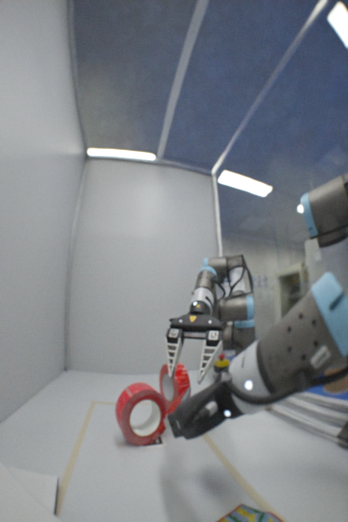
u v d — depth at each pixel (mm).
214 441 336
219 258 724
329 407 304
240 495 170
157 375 865
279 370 128
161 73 1484
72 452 245
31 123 345
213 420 170
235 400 160
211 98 1758
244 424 384
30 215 443
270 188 3254
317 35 698
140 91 1667
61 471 183
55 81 401
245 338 652
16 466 133
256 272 5449
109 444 308
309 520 71
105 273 921
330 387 1405
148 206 1059
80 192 940
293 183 3008
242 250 5447
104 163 1035
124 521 128
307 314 119
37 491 105
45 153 478
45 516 72
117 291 922
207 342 375
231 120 2018
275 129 2009
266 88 600
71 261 862
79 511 120
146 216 1043
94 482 189
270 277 5585
